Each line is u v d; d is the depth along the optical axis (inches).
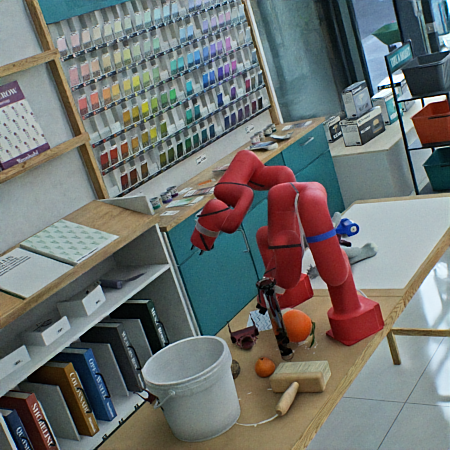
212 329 162.59
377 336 86.31
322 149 207.00
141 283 147.31
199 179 180.77
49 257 135.75
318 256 79.38
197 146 185.39
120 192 162.41
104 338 146.18
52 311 147.06
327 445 120.59
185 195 168.94
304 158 198.78
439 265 170.90
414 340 143.25
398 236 110.96
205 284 161.56
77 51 155.02
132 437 80.02
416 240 107.61
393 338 134.96
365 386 133.35
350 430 122.55
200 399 73.60
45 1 147.75
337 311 85.83
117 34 164.61
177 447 75.76
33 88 146.97
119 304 141.38
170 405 74.41
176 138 180.39
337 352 84.30
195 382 72.51
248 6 211.20
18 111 140.23
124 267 159.69
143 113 169.76
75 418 137.10
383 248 108.36
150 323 151.77
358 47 267.93
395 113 235.06
